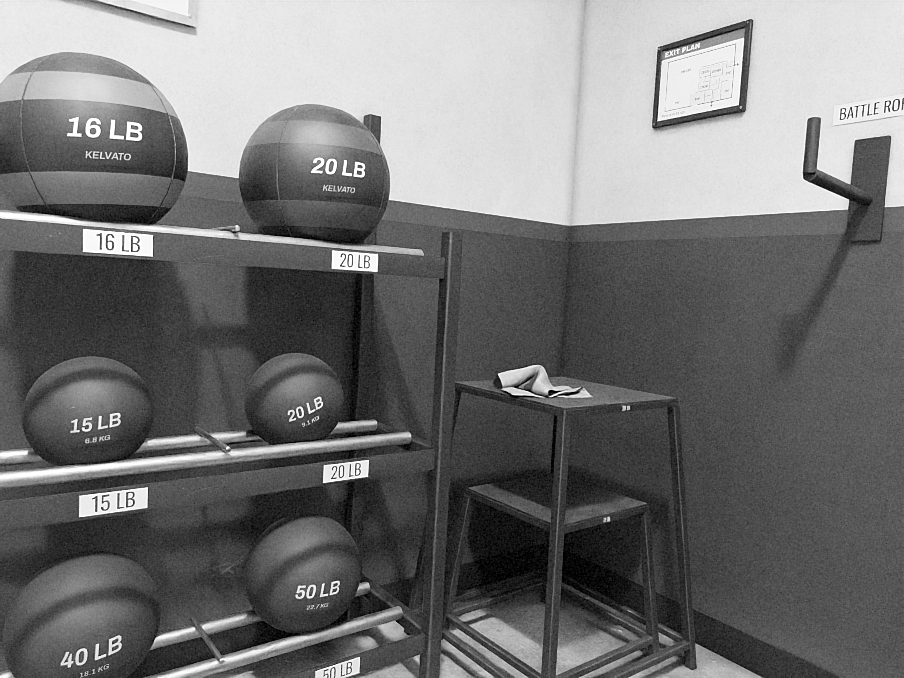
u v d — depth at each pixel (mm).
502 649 1801
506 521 2401
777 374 1846
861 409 1676
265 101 1752
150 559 1681
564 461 1594
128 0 1531
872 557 1656
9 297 1457
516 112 2262
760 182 1885
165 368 1662
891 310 1623
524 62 2263
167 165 1273
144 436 1360
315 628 1598
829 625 1737
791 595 1815
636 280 2223
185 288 1674
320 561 1565
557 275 2445
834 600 1727
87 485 1581
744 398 1922
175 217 1645
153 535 1680
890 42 1625
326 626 1634
